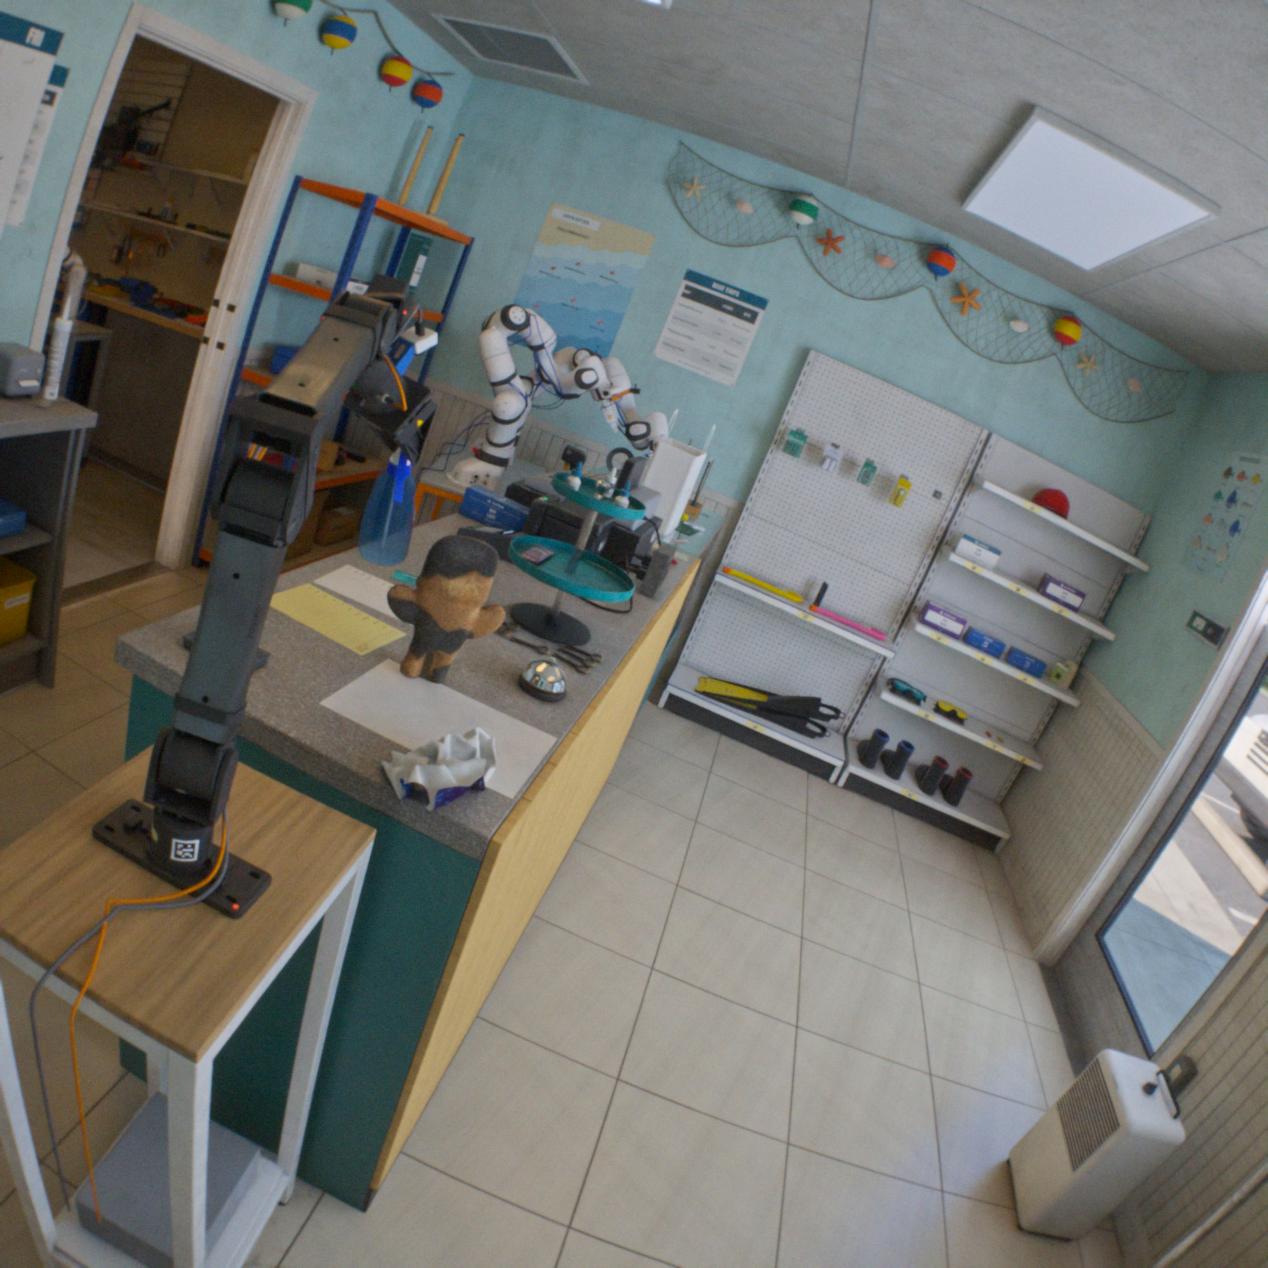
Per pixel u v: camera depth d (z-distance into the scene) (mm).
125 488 3926
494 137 3749
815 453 3849
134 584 3086
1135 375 3464
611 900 2518
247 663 733
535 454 4171
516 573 1920
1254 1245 1262
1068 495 3647
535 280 3922
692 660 4246
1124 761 3062
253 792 919
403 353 966
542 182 3777
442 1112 1589
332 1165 1263
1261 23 945
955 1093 2168
